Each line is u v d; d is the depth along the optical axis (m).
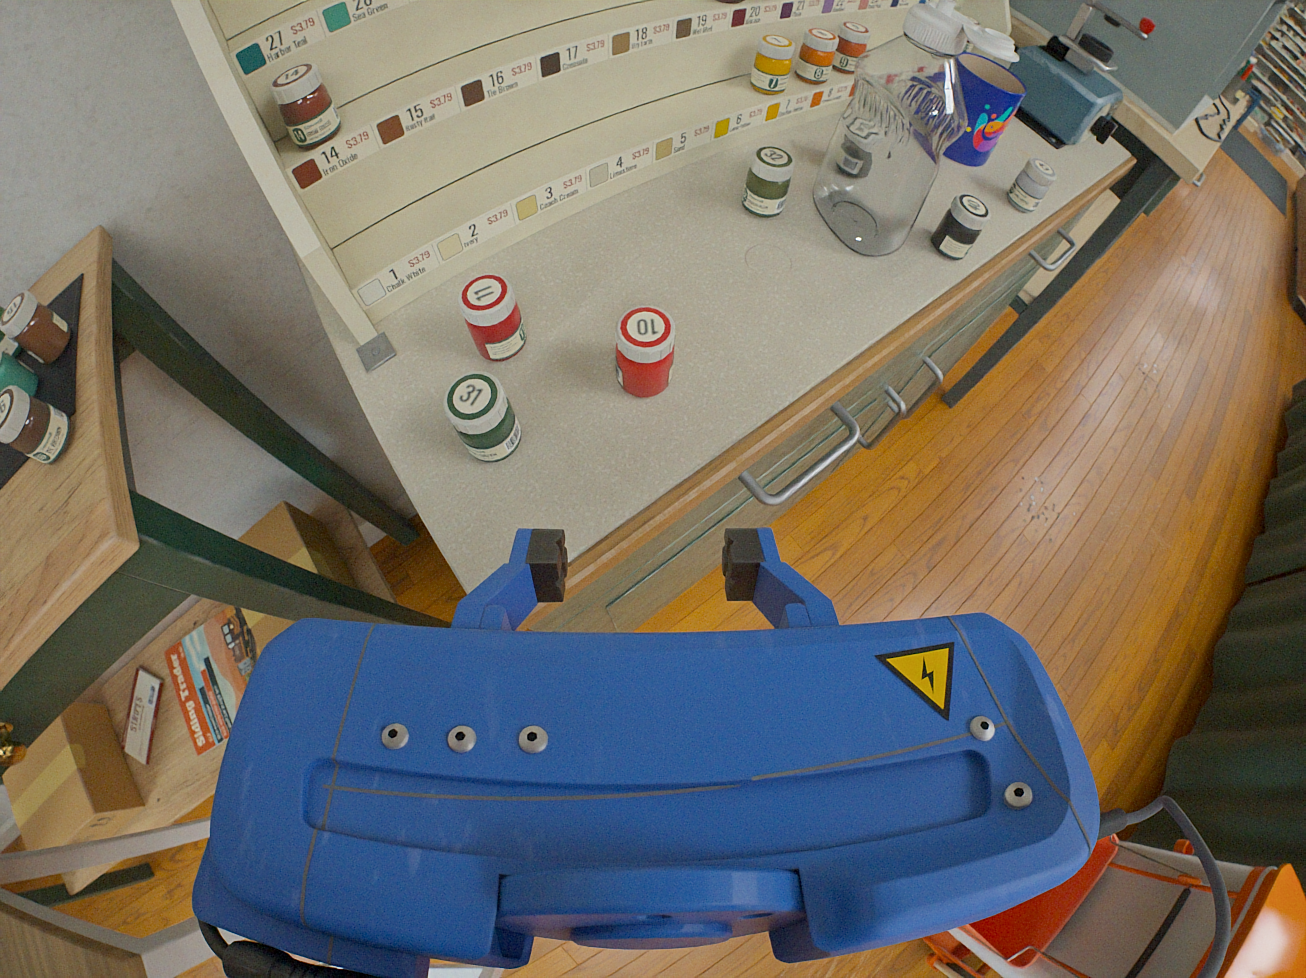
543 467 0.312
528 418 0.323
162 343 0.388
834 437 0.618
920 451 1.265
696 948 0.831
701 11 0.348
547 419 0.324
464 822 0.085
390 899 0.068
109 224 0.302
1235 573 1.203
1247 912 0.261
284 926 0.068
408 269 0.326
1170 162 0.525
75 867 0.273
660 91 0.402
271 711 0.094
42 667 0.211
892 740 0.099
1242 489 1.328
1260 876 0.281
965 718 0.102
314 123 0.253
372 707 0.099
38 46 0.144
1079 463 1.295
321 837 0.075
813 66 0.421
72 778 0.479
